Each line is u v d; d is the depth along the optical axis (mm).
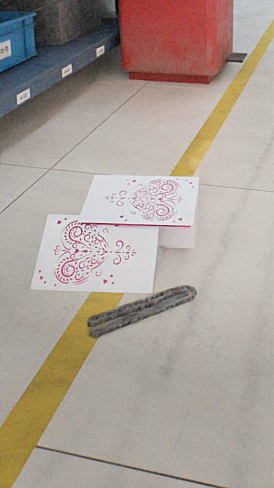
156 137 1404
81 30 1871
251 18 2845
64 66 1559
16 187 1163
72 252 884
